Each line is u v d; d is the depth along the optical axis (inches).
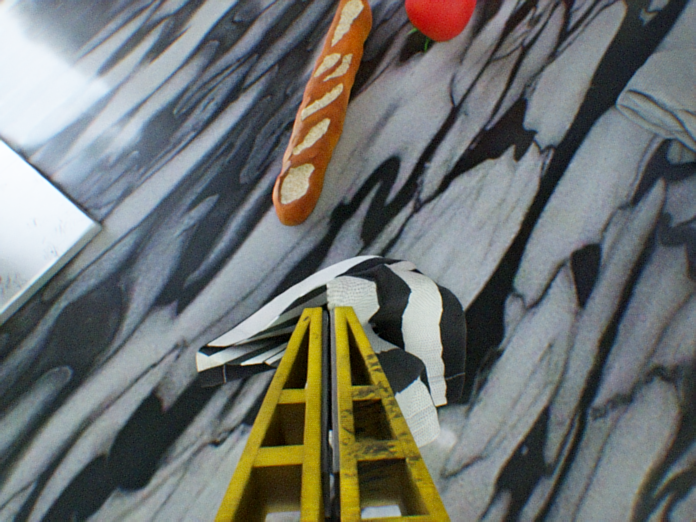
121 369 11.08
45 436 10.57
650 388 10.55
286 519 9.80
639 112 12.79
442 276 11.69
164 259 12.10
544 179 12.62
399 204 12.48
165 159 13.24
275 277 11.82
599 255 11.77
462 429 10.35
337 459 2.31
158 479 10.17
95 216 12.63
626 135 13.06
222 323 11.42
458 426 10.38
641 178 12.54
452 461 10.12
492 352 10.96
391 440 2.39
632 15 14.70
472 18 14.86
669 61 12.52
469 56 14.29
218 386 10.86
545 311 11.28
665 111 12.35
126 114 13.87
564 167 12.74
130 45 14.89
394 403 2.62
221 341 9.38
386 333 10.43
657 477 9.88
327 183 12.79
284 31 14.91
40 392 10.94
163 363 11.10
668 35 14.36
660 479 9.87
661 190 12.39
